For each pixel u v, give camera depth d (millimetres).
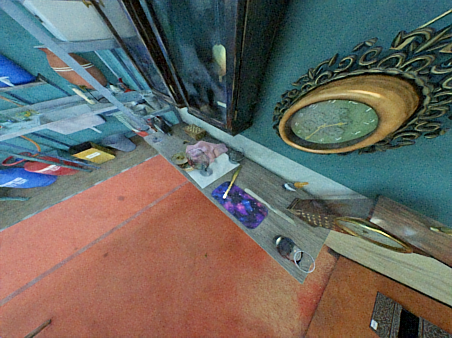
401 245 166
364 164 228
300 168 384
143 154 1541
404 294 516
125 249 893
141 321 676
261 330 649
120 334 648
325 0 124
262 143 399
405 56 105
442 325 410
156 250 886
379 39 121
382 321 469
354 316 563
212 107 407
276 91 232
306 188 455
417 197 212
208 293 741
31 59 838
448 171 161
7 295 750
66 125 942
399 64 109
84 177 1322
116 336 644
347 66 131
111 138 1467
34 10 307
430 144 153
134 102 659
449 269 301
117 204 1118
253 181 488
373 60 117
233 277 786
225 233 950
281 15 145
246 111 279
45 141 1209
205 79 323
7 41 745
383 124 123
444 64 99
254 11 121
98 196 1174
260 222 386
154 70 445
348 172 266
